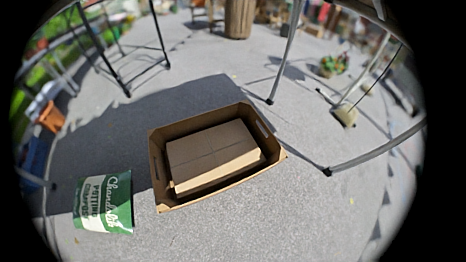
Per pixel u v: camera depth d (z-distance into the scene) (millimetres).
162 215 416
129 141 620
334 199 415
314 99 831
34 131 637
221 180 442
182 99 815
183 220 410
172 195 460
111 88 953
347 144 587
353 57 1978
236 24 1405
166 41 1668
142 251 315
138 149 592
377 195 354
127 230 322
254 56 1239
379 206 310
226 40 1570
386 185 366
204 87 890
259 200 455
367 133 628
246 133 565
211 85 904
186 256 325
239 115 644
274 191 474
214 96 828
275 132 654
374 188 386
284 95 844
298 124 686
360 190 407
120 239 327
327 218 369
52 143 571
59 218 279
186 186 427
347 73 1239
